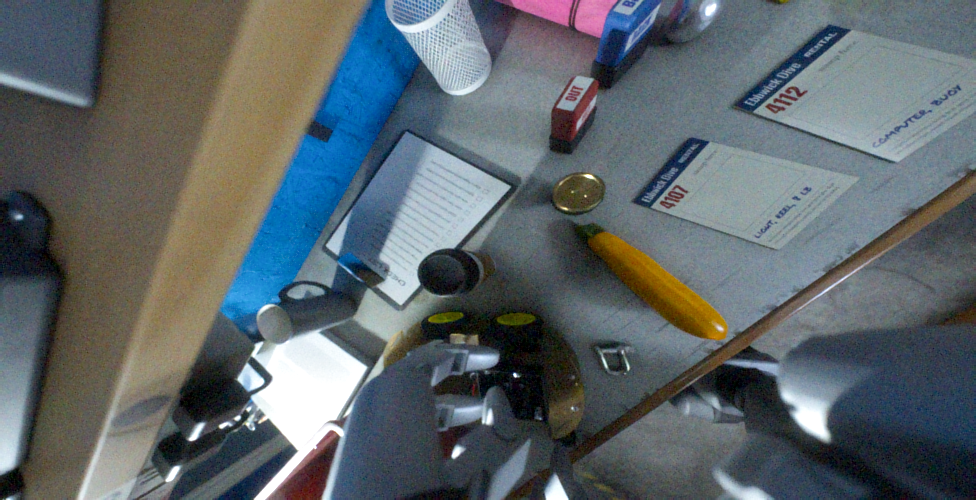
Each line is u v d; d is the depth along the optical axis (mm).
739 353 359
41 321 93
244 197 69
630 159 241
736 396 320
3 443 112
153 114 61
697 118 221
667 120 228
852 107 186
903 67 177
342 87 271
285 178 295
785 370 85
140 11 60
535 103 268
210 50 52
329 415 388
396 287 343
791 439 59
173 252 66
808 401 75
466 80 273
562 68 257
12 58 60
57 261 93
